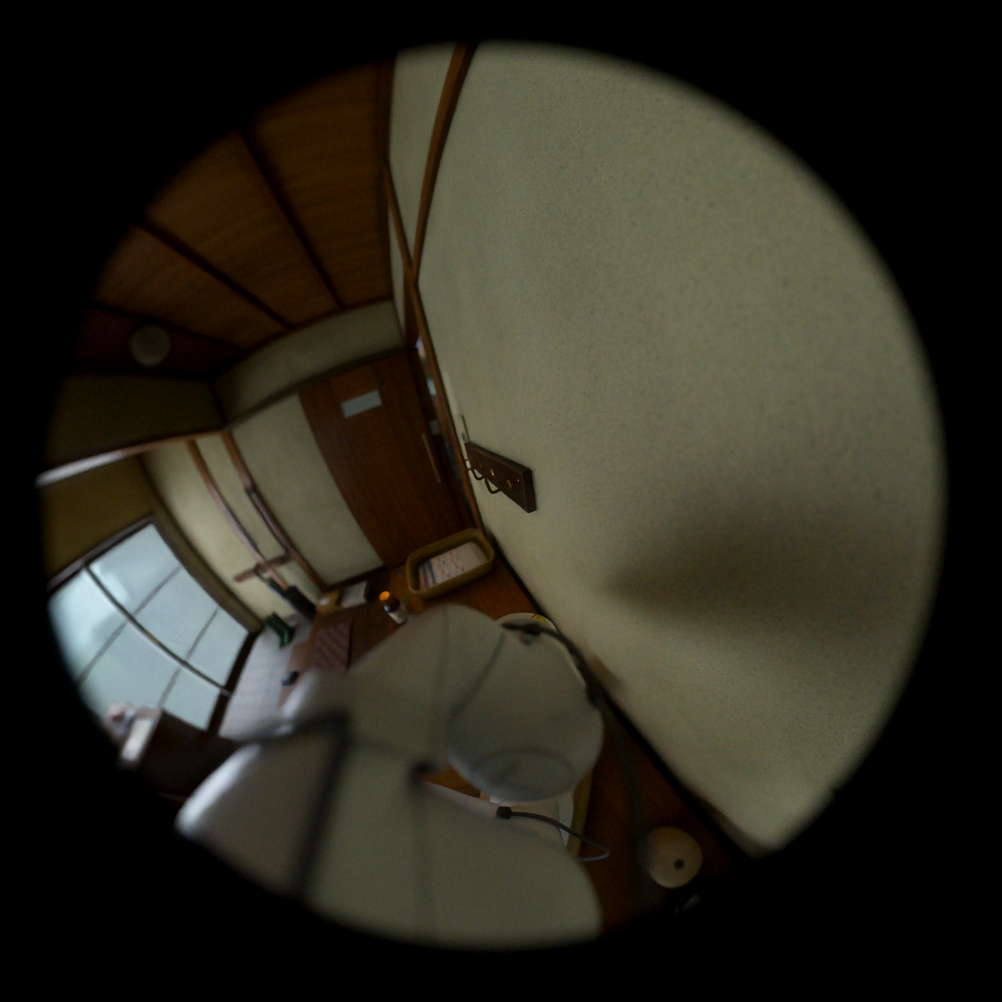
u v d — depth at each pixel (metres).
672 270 0.052
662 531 0.130
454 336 0.374
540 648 0.102
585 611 0.292
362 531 1.832
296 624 1.697
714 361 0.060
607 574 0.213
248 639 1.310
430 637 0.070
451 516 2.164
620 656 0.226
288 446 1.330
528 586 0.581
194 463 0.878
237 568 1.354
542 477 0.282
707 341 0.058
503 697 0.061
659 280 0.061
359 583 1.990
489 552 0.732
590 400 0.153
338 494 1.674
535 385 0.213
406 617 0.549
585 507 0.216
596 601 0.252
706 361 0.064
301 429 1.338
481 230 0.142
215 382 0.794
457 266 0.229
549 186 0.060
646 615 0.165
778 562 0.052
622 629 0.209
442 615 0.089
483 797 0.154
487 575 0.679
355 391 1.384
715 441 0.076
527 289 0.148
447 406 0.672
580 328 0.126
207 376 0.709
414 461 1.807
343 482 1.605
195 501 0.958
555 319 0.142
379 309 1.226
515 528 0.490
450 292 0.295
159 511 0.665
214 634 0.909
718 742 0.066
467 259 0.197
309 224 0.305
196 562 1.014
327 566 1.848
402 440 1.695
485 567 0.666
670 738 0.131
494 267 0.166
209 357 0.589
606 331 0.109
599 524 0.202
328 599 1.626
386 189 0.278
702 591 0.103
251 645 1.307
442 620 0.084
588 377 0.144
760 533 0.061
